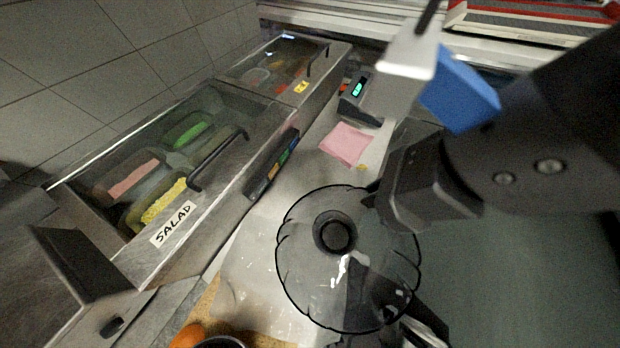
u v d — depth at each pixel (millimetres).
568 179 66
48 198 351
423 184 120
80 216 264
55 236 283
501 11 593
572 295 955
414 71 62
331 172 471
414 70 62
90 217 263
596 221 1178
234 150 334
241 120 535
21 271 231
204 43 493
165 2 380
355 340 753
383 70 66
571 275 1007
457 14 530
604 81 55
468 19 550
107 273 274
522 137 72
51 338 193
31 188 325
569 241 1111
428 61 66
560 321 896
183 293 324
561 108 63
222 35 531
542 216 1204
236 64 534
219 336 234
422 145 151
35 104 289
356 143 520
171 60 439
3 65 251
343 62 620
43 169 328
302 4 755
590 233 1135
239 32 581
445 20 579
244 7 557
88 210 269
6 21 240
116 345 286
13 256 242
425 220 142
